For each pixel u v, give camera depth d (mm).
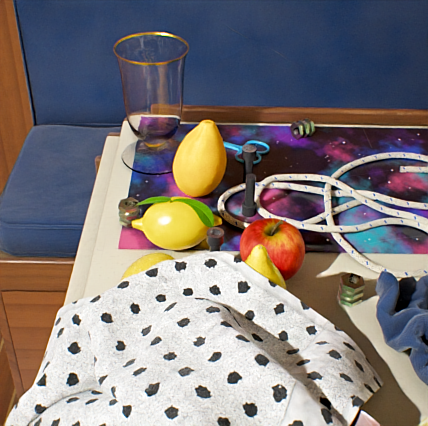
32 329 1343
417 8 1364
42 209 1249
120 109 1503
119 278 729
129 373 545
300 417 505
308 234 789
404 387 621
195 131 794
